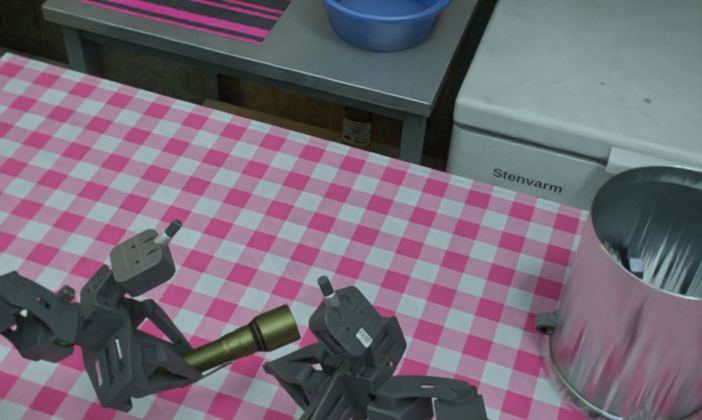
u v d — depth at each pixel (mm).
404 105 1536
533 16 1697
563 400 1151
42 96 1500
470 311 1242
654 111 1528
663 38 1667
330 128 2461
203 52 1600
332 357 875
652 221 1159
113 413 1115
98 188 1366
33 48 2619
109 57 2548
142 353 884
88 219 1324
